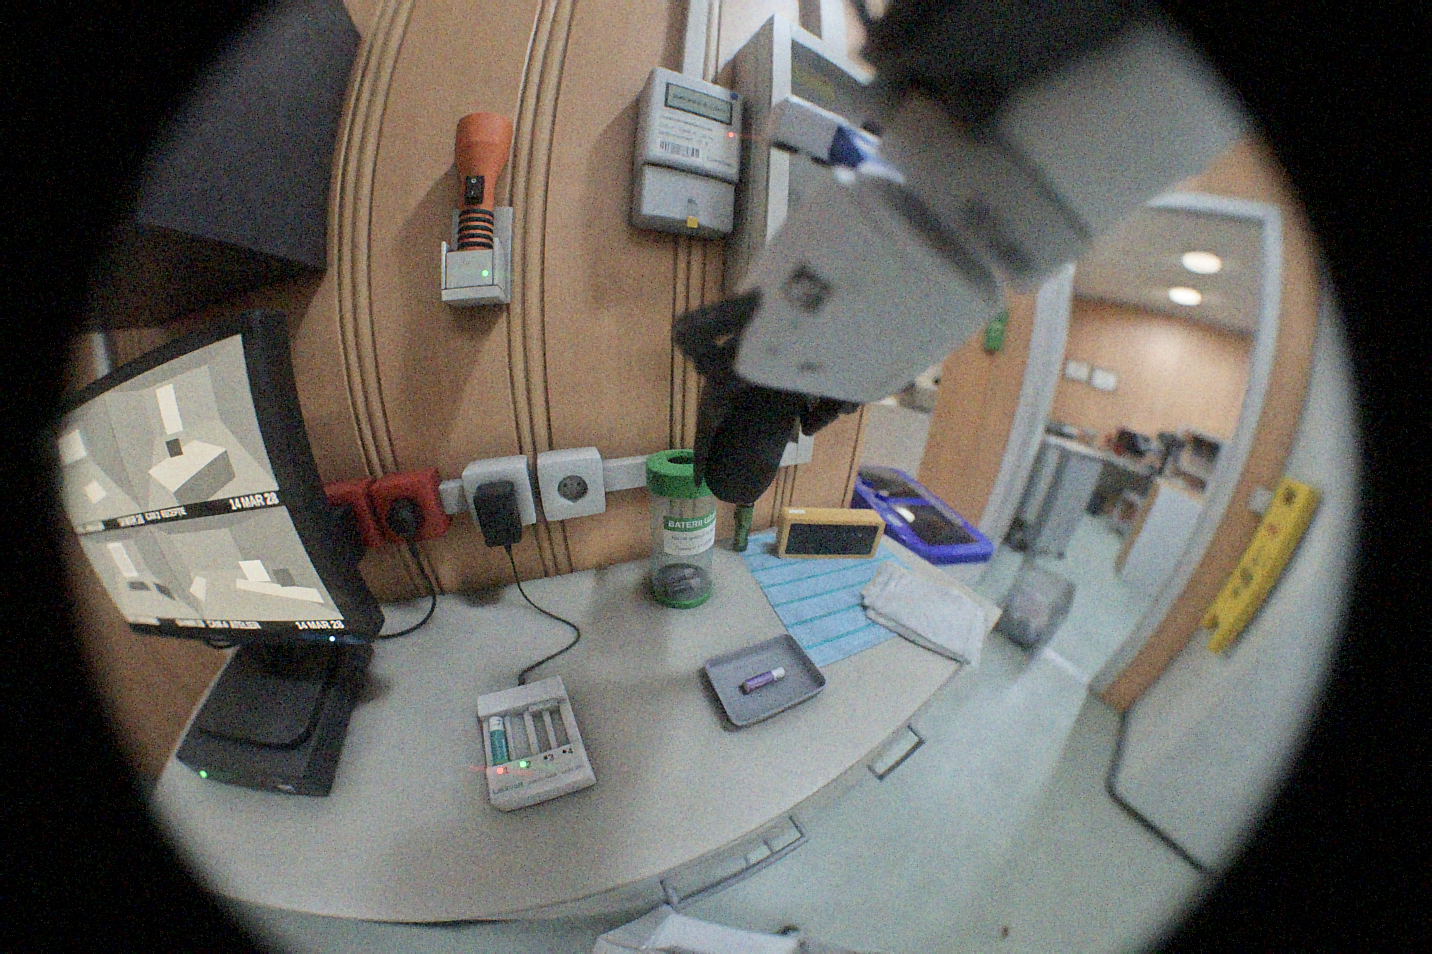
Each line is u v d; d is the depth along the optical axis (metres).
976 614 0.394
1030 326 0.995
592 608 0.424
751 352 0.137
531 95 0.214
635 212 0.320
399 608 0.351
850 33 0.287
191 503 0.071
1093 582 1.431
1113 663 0.698
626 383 0.425
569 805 0.190
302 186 0.113
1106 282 1.705
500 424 0.368
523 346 0.350
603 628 0.393
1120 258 1.232
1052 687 0.859
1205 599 0.386
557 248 0.318
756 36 0.222
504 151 0.212
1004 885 0.300
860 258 0.083
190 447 0.065
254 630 0.116
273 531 0.116
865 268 0.086
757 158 0.300
